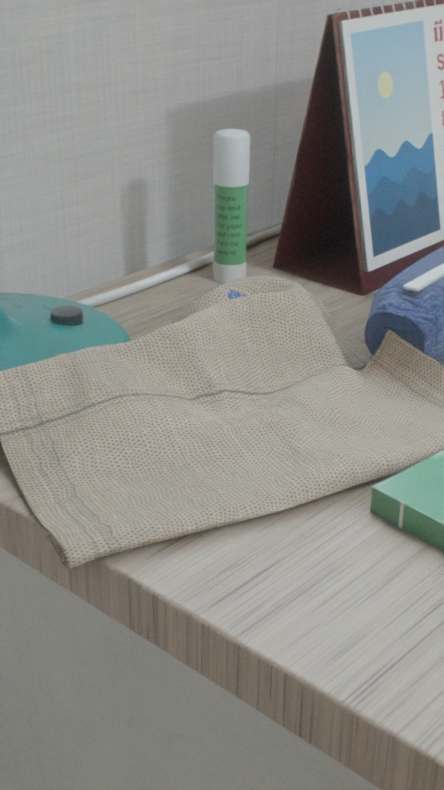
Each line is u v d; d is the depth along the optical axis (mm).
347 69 627
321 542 432
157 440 485
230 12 737
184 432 491
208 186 775
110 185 705
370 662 369
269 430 491
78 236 698
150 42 692
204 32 725
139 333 615
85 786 510
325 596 401
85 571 430
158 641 411
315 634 381
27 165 650
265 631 383
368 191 655
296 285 571
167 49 705
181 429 491
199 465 477
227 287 578
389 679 361
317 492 453
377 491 445
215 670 392
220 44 739
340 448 480
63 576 442
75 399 500
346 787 379
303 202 698
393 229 678
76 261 703
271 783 409
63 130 662
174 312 643
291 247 715
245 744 412
